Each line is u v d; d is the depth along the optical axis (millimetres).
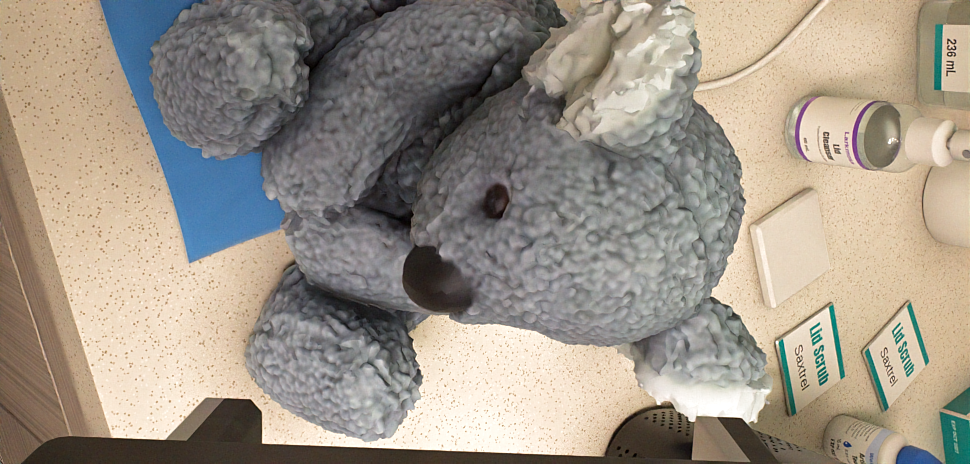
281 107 422
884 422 763
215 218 480
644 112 349
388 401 462
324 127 444
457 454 133
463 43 431
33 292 606
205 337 487
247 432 185
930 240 760
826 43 673
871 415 754
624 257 363
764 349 685
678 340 392
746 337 401
